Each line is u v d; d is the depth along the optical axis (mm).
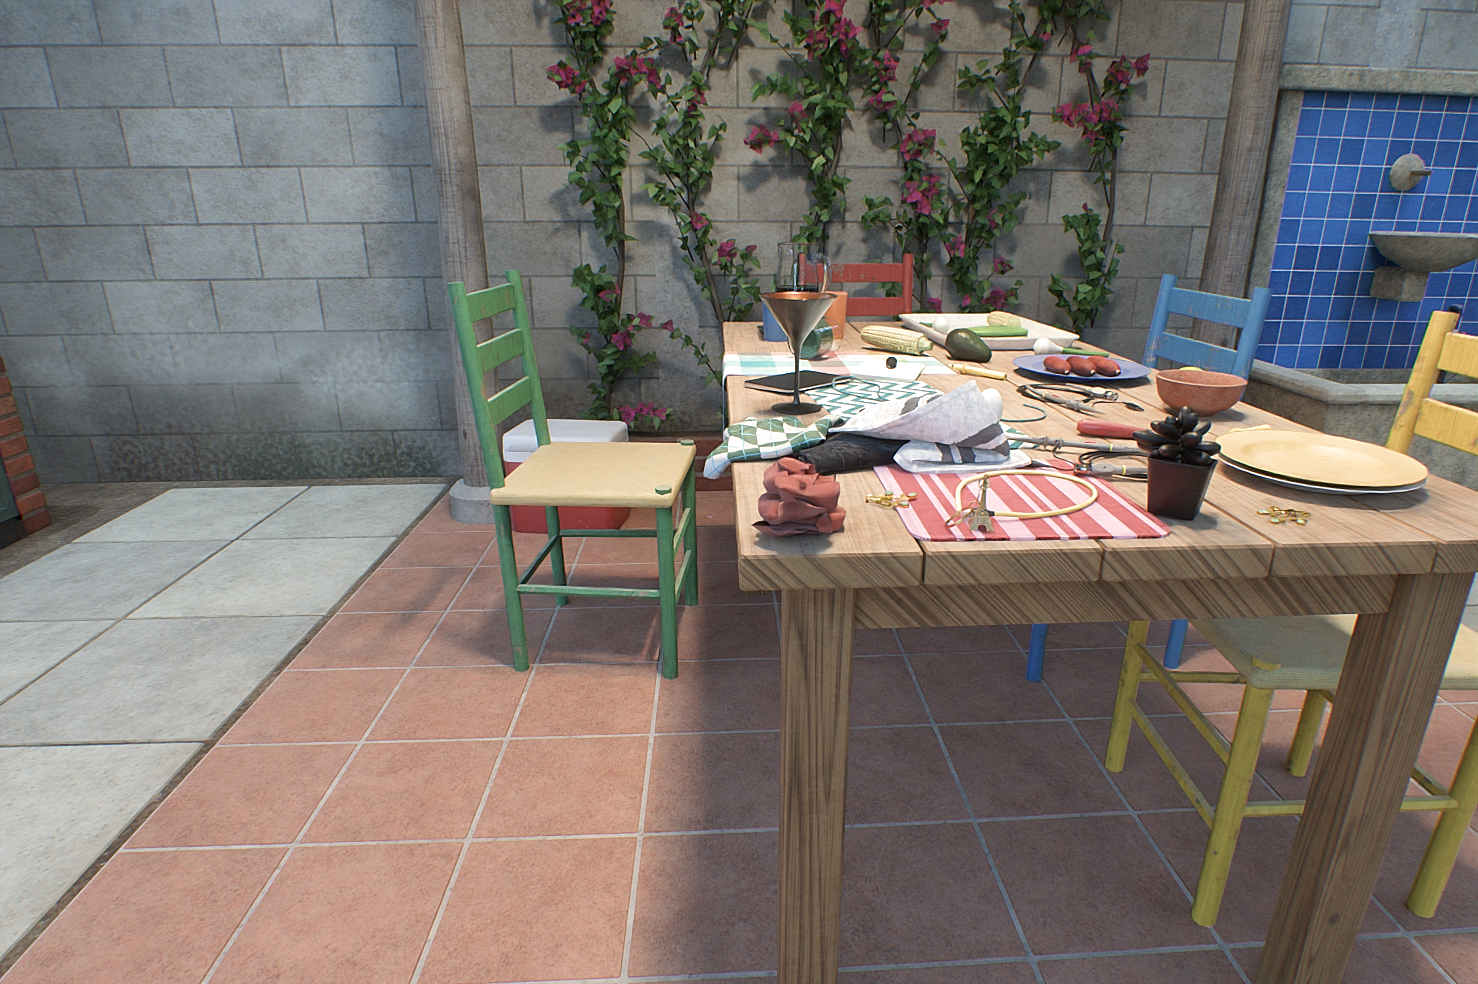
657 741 1727
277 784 1587
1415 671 915
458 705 1846
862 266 2757
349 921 1281
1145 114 3109
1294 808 1212
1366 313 3371
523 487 1837
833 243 3206
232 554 2643
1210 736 1264
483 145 3014
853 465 979
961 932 1267
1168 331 3400
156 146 2947
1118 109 3098
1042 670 1995
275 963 1207
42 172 2951
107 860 1402
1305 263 3286
